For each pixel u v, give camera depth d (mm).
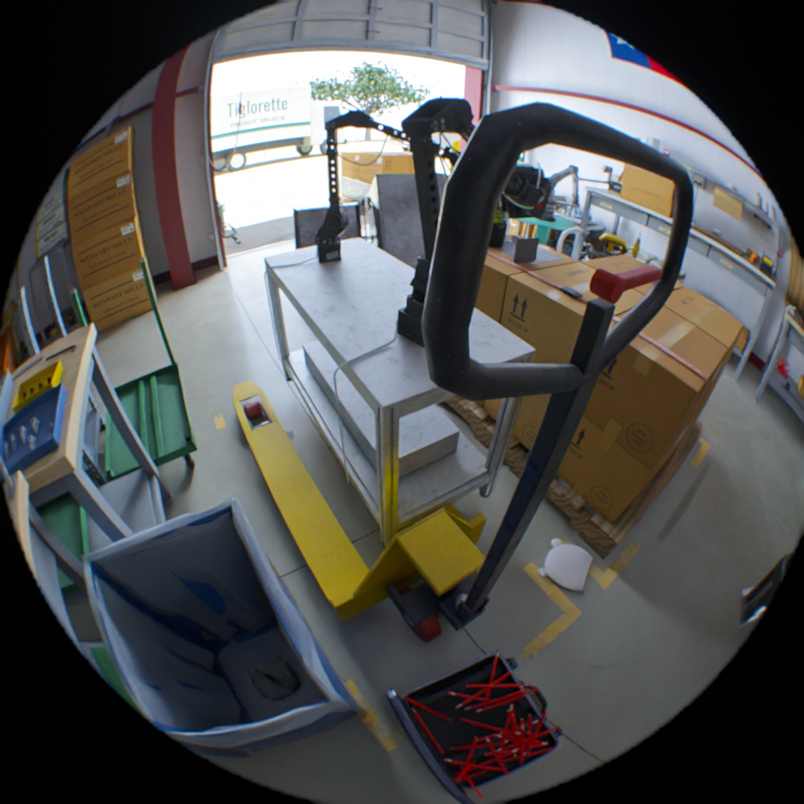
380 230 2294
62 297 2359
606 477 1134
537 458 419
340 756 667
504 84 3365
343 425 1371
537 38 2544
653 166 215
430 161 667
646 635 926
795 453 1511
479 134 144
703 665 728
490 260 1322
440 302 185
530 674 887
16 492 306
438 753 689
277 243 3704
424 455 1202
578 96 2584
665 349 910
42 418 517
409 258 2343
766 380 1786
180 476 1402
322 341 987
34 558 289
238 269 3145
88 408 1672
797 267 1439
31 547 298
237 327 2331
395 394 774
